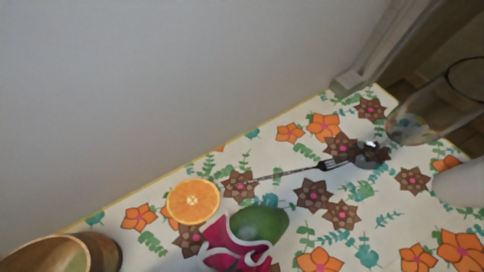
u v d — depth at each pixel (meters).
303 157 0.402
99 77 0.173
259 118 0.401
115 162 0.279
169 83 0.217
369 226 0.360
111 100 0.197
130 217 0.362
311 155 0.403
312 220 0.362
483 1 0.954
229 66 0.242
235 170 0.392
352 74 0.427
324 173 0.391
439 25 0.893
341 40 0.326
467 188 0.316
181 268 0.335
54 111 0.177
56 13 0.131
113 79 0.181
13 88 0.151
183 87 0.231
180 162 0.379
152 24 0.161
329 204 0.372
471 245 0.352
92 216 0.362
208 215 0.333
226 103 0.300
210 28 0.190
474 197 0.316
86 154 0.238
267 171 0.392
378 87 0.459
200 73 0.228
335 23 0.282
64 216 0.323
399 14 0.320
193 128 0.309
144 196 0.374
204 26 0.185
